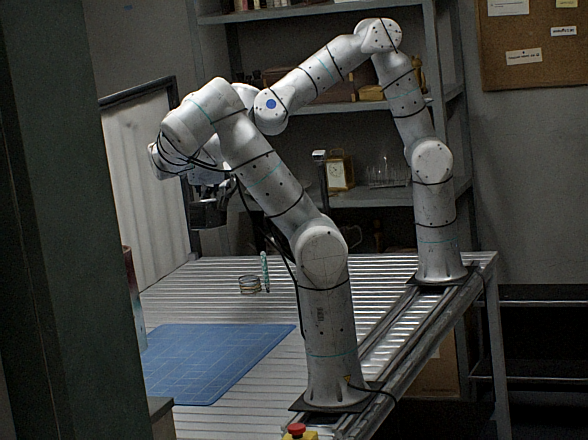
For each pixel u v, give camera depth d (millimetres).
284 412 2995
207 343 3567
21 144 1706
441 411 4244
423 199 3712
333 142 4963
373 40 3587
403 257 4197
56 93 1782
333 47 3595
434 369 4695
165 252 4358
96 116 1877
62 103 1795
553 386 4874
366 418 2897
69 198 1804
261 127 3678
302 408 2909
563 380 4401
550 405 4755
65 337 1784
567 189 4658
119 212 4080
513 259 4808
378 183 4804
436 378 4702
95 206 1868
